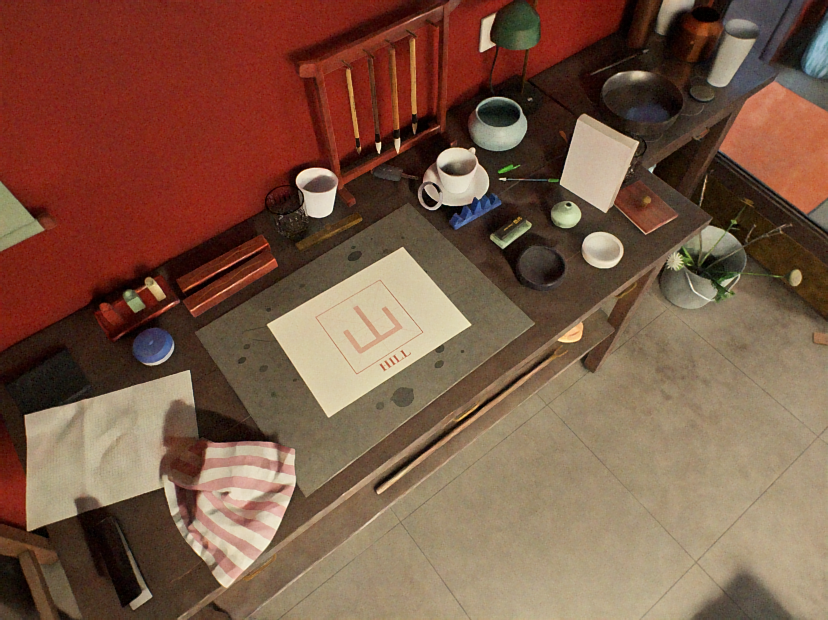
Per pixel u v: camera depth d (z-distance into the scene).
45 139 0.901
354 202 1.299
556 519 1.683
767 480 1.732
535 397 1.885
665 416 1.843
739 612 1.550
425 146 1.402
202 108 1.033
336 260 1.221
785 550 1.629
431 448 1.481
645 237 1.244
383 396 1.056
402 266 1.208
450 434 1.500
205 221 1.221
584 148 1.205
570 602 1.569
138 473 0.990
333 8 1.059
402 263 1.213
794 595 1.569
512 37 1.071
